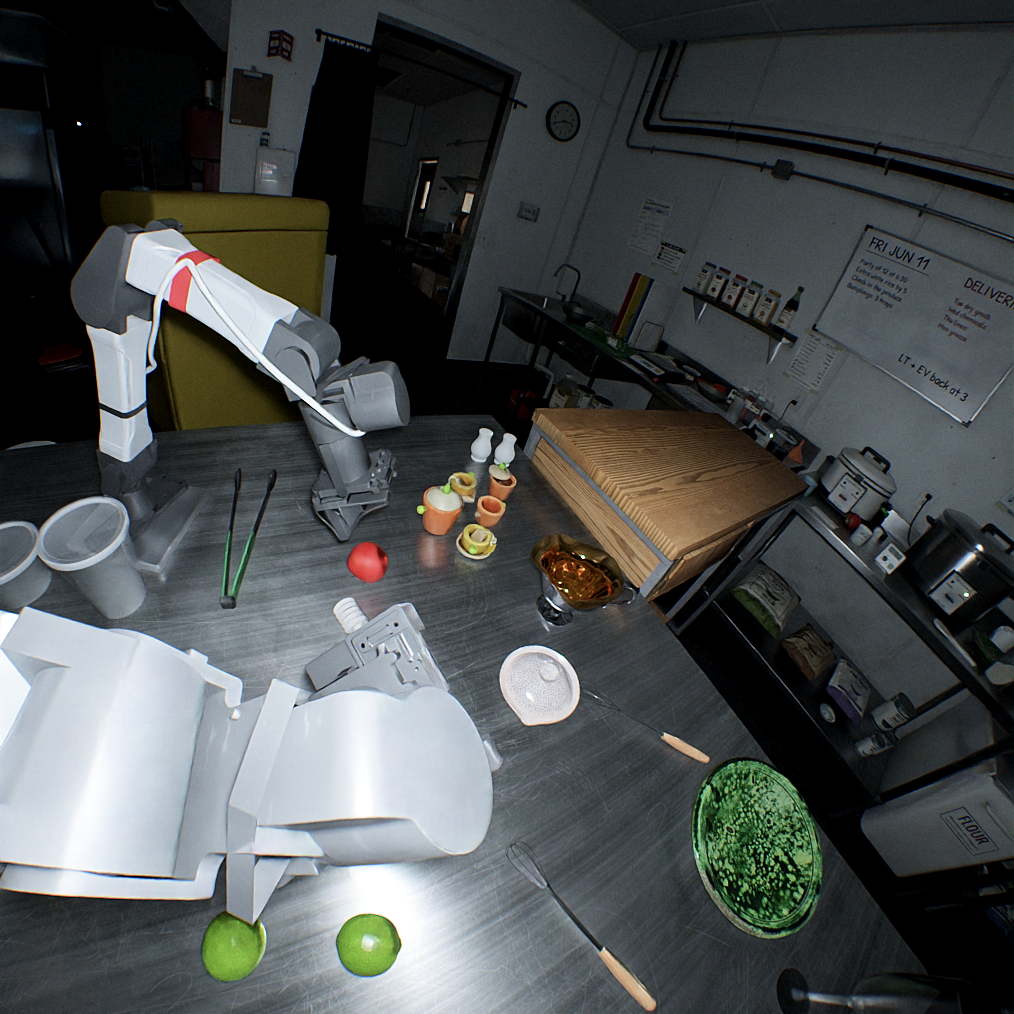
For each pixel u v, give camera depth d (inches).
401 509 29.53
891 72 38.84
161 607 17.68
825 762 55.14
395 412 15.71
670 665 24.87
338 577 23.31
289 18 49.89
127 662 3.55
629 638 25.90
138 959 7.15
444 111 186.76
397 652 8.40
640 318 89.33
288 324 13.39
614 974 10.43
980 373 41.58
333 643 19.95
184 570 19.86
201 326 49.84
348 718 3.79
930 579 41.13
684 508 31.90
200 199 39.41
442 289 181.99
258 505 25.54
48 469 20.80
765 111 60.54
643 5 60.24
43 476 20.21
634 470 34.39
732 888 13.28
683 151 79.98
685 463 39.32
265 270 54.75
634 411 46.68
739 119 66.04
